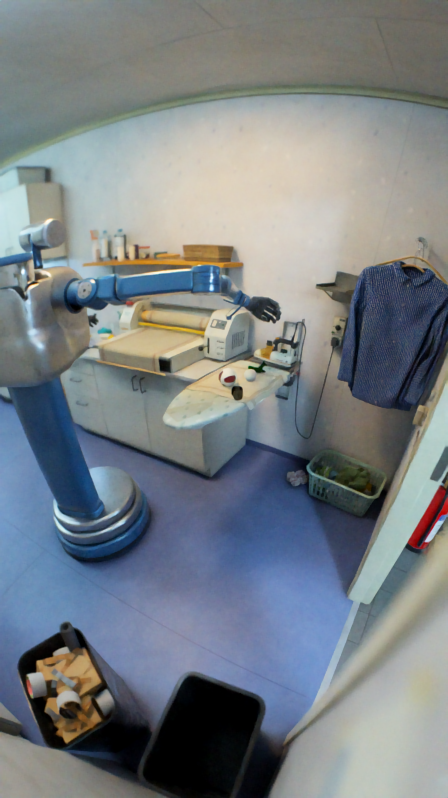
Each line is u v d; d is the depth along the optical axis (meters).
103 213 1.434
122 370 1.765
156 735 0.813
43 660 0.873
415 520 1.299
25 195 1.101
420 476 1.137
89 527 1.517
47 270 0.722
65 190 1.293
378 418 2.063
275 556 1.941
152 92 0.714
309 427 2.305
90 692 0.879
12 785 0.320
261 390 1.490
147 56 0.450
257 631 1.617
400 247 1.281
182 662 1.436
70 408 2.213
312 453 2.460
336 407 2.117
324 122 0.867
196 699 1.121
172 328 1.810
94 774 0.690
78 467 1.297
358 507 2.199
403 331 1.371
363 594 1.758
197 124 0.939
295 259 1.490
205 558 1.841
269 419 2.374
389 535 1.393
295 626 1.674
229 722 1.302
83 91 0.579
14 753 0.436
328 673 1.535
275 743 1.281
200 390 1.414
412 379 1.500
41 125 0.766
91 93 0.611
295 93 0.762
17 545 1.608
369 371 1.552
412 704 0.191
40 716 0.769
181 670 1.410
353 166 1.022
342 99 0.756
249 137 0.983
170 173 1.190
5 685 1.114
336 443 2.320
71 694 0.804
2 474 1.945
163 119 0.914
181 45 0.421
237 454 2.511
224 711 1.274
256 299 1.355
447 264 1.263
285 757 0.983
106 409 2.072
